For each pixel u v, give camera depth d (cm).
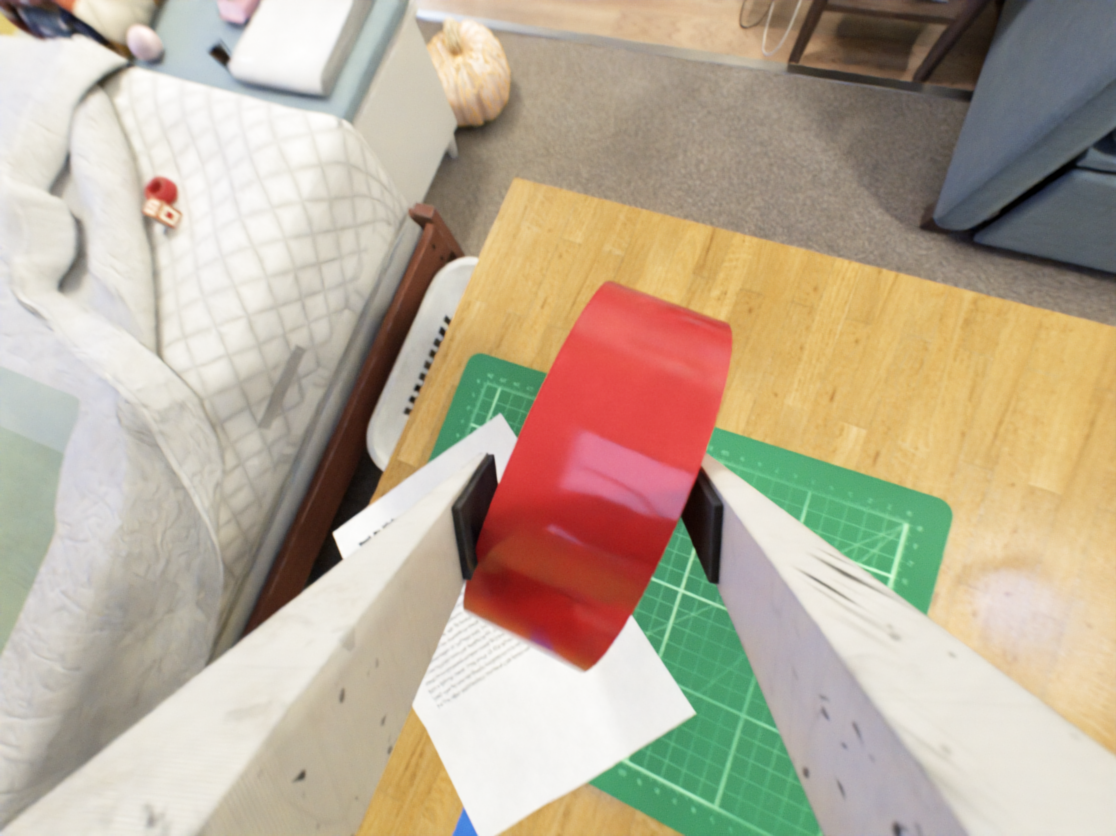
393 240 92.3
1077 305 97.3
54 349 70.9
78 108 72.6
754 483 22.9
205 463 65.8
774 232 112.7
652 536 8.2
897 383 22.7
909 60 113.8
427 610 7.1
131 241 66.1
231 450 72.0
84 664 61.5
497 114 129.1
